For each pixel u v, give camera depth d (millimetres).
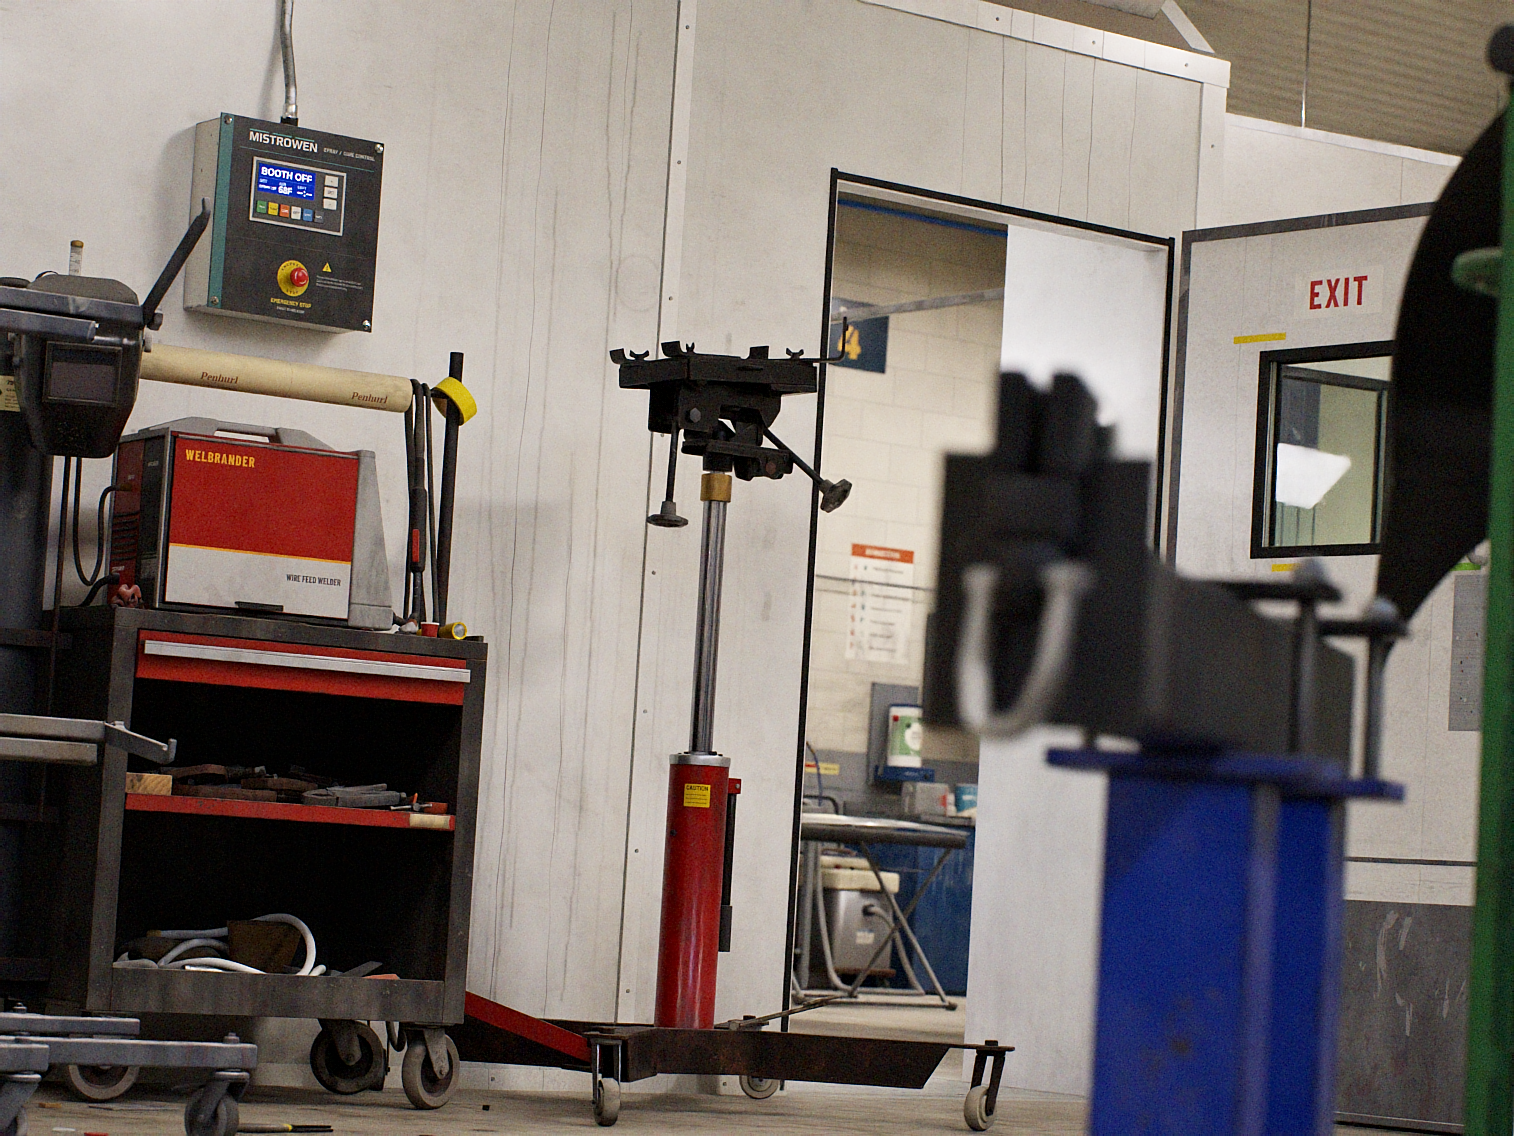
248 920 7224
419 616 7248
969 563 1878
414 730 7335
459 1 8020
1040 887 9485
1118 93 9146
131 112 7546
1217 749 2389
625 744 8213
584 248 8192
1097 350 9512
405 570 7893
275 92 7745
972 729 1819
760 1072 7626
